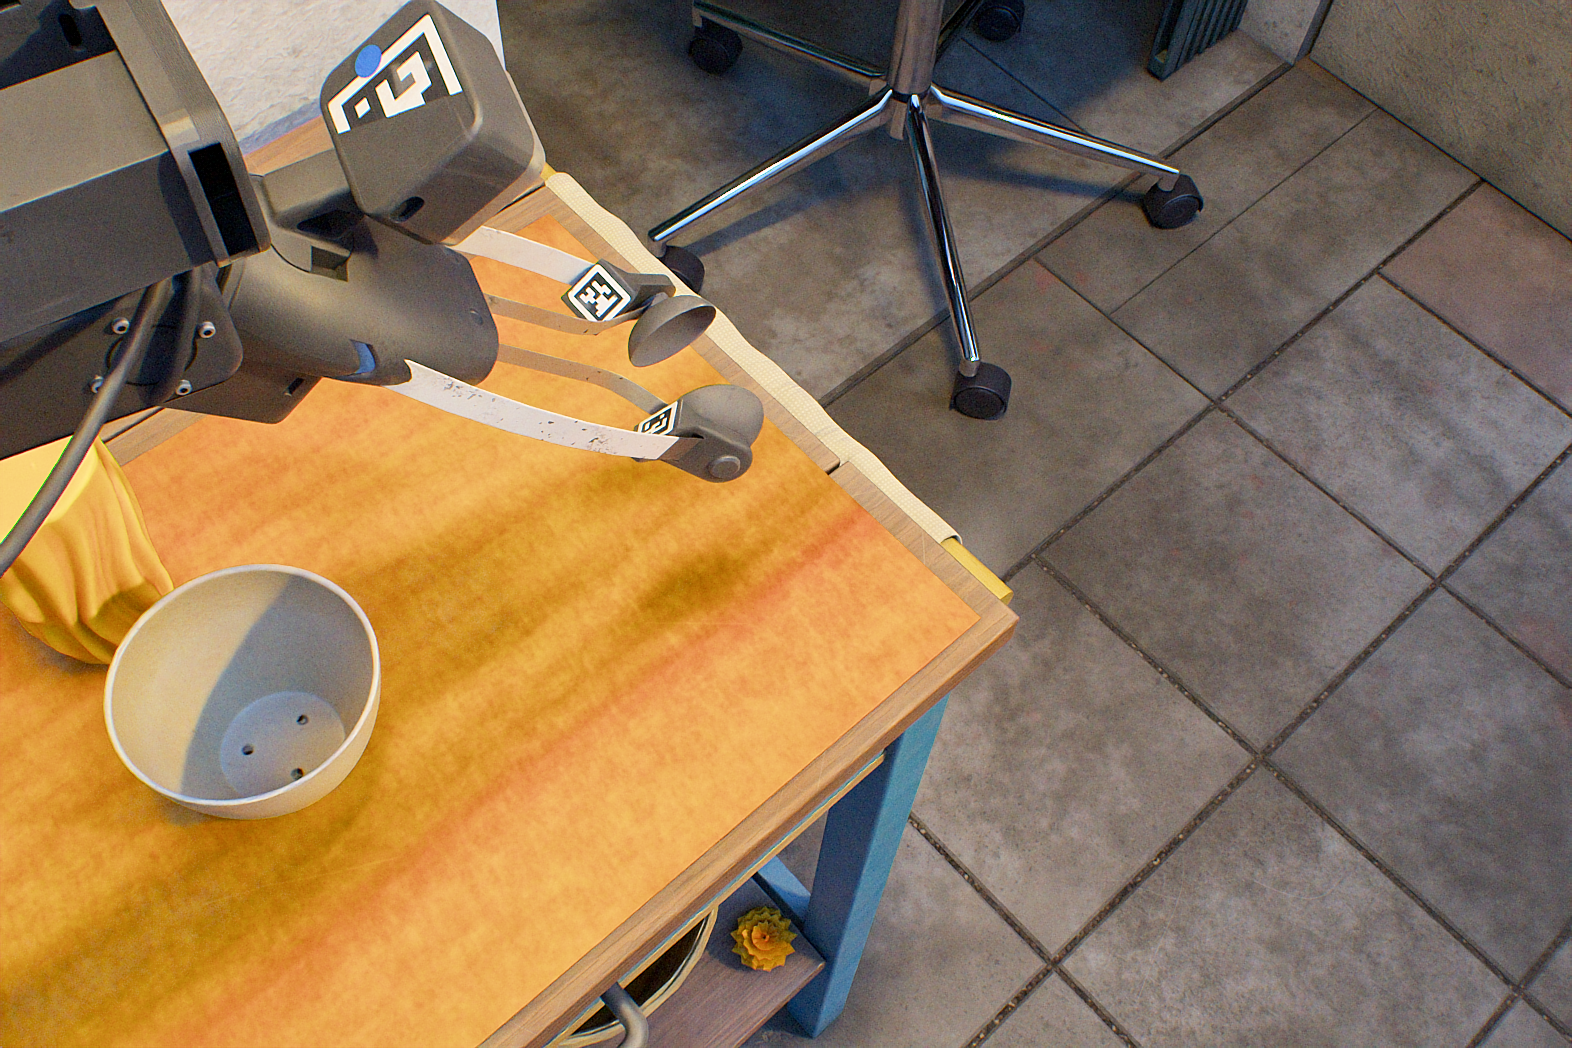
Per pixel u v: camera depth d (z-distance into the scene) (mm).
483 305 488
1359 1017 1344
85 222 276
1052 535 1588
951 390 1673
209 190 308
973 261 1772
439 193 408
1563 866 1426
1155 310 1749
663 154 1831
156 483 693
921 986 1336
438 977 587
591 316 574
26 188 267
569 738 640
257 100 832
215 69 798
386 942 592
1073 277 1768
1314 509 1619
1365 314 1764
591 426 507
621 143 1836
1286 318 1753
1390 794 1455
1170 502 1613
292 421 715
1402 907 1398
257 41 805
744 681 658
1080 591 1552
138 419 715
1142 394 1685
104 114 278
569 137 1836
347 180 415
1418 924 1391
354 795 622
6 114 276
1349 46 1920
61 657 646
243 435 709
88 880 598
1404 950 1377
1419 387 1713
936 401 1664
